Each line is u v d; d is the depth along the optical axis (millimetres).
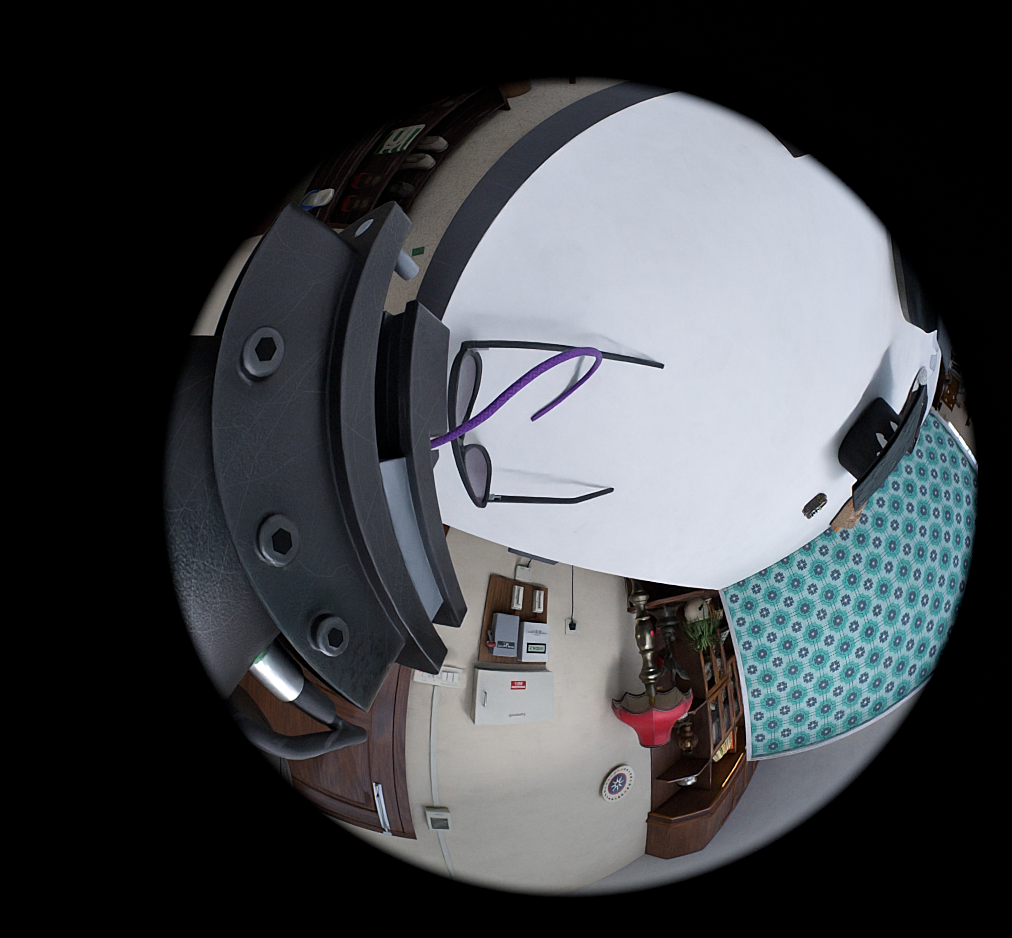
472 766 282
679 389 147
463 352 93
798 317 74
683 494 247
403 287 504
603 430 180
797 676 286
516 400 157
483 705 468
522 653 711
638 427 177
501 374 140
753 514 296
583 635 1012
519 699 563
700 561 444
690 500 257
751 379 130
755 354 113
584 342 124
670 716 503
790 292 61
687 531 321
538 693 619
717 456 199
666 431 179
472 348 96
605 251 77
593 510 267
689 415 165
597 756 509
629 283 92
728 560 473
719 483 232
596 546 344
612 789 337
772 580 610
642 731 531
